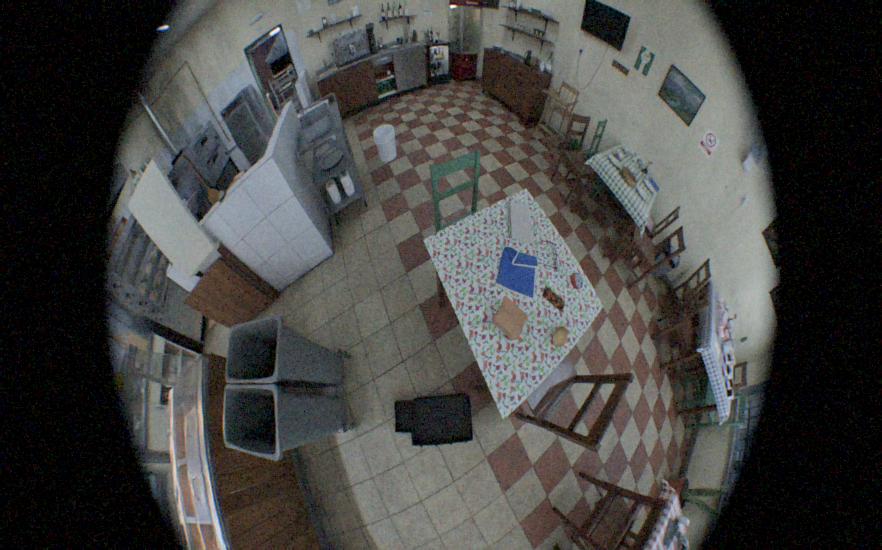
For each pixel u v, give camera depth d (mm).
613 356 1348
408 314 1596
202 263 787
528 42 2336
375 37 2726
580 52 1655
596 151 2035
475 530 885
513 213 1051
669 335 1323
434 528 901
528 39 2299
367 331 1532
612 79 1455
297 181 1297
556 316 805
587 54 1590
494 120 2995
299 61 2211
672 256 1001
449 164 1090
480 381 1369
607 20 1020
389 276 1743
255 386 539
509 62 2552
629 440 982
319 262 1801
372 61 2706
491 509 952
